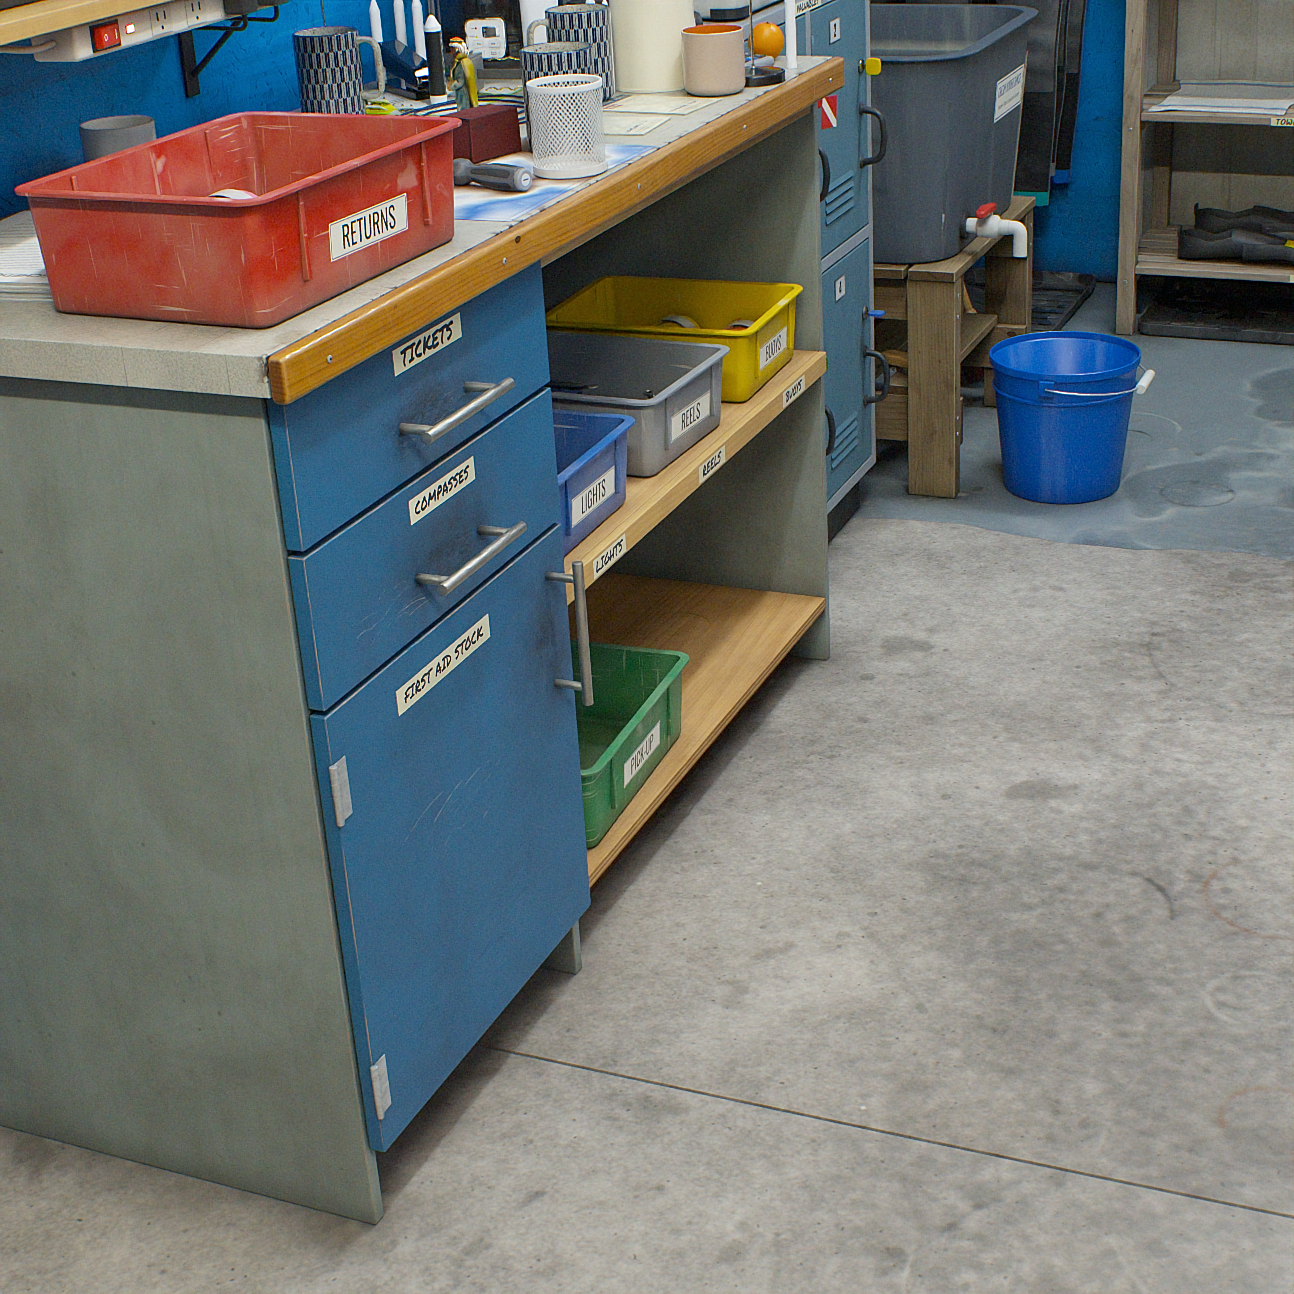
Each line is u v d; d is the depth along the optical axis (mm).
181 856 2021
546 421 2222
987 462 4045
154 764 1985
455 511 2060
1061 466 3783
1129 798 2836
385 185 1914
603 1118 2268
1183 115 4503
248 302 1782
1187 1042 2331
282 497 1799
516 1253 2078
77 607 1943
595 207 2223
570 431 2551
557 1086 2325
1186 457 4011
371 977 2016
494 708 2191
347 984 2007
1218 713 3047
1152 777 2885
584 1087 2320
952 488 3871
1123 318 4737
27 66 2283
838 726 3078
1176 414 4240
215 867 2009
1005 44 3827
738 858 2752
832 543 3722
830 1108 2261
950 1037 2366
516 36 2817
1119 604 3416
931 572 3579
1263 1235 2037
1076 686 3153
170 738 1963
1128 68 4507
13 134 2277
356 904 1973
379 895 2012
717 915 2628
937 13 4096
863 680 3213
